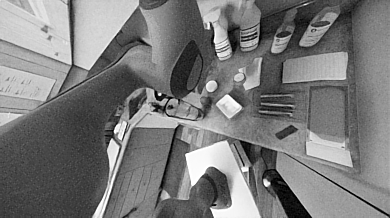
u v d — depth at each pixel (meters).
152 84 0.166
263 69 0.446
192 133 1.618
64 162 0.074
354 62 0.301
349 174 0.274
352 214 0.254
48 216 0.058
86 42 0.448
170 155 1.751
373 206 0.198
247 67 0.492
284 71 0.392
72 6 0.274
